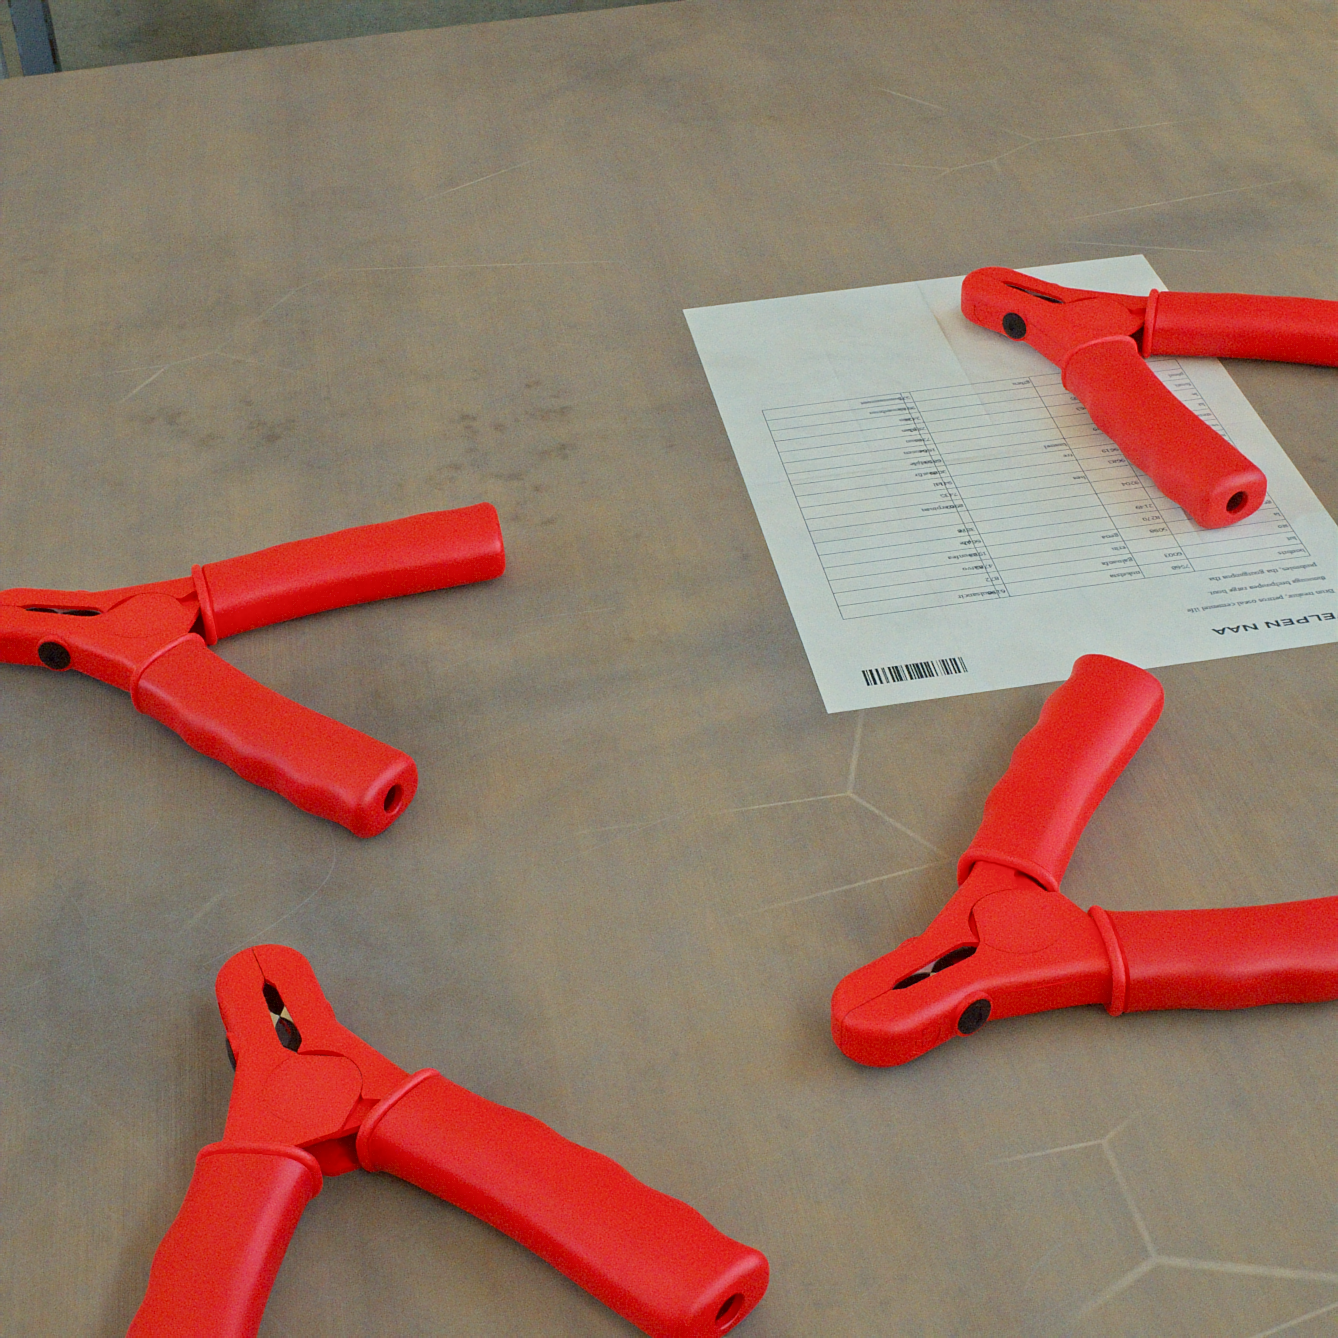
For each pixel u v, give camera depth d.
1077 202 1.111
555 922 0.734
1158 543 0.881
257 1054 0.666
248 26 2.735
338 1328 0.614
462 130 1.213
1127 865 0.740
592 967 0.717
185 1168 0.660
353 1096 0.651
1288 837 0.747
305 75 1.283
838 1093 0.671
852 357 1.003
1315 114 1.177
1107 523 0.893
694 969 0.714
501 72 1.271
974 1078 0.672
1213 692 0.808
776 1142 0.657
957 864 0.745
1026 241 1.081
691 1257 0.598
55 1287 0.629
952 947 0.686
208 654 0.820
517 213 1.132
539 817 0.774
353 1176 0.655
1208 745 0.785
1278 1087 0.663
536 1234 0.615
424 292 1.072
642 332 1.031
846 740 0.798
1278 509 0.895
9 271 1.113
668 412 0.976
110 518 0.934
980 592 0.862
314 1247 0.636
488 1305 0.617
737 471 0.936
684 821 0.769
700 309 1.044
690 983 0.709
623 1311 0.601
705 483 0.931
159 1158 0.664
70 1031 0.706
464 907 0.741
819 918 0.729
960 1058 0.679
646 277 1.072
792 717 0.809
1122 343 0.956
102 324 1.065
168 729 0.822
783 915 0.731
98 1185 0.657
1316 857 0.739
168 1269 0.604
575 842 0.763
